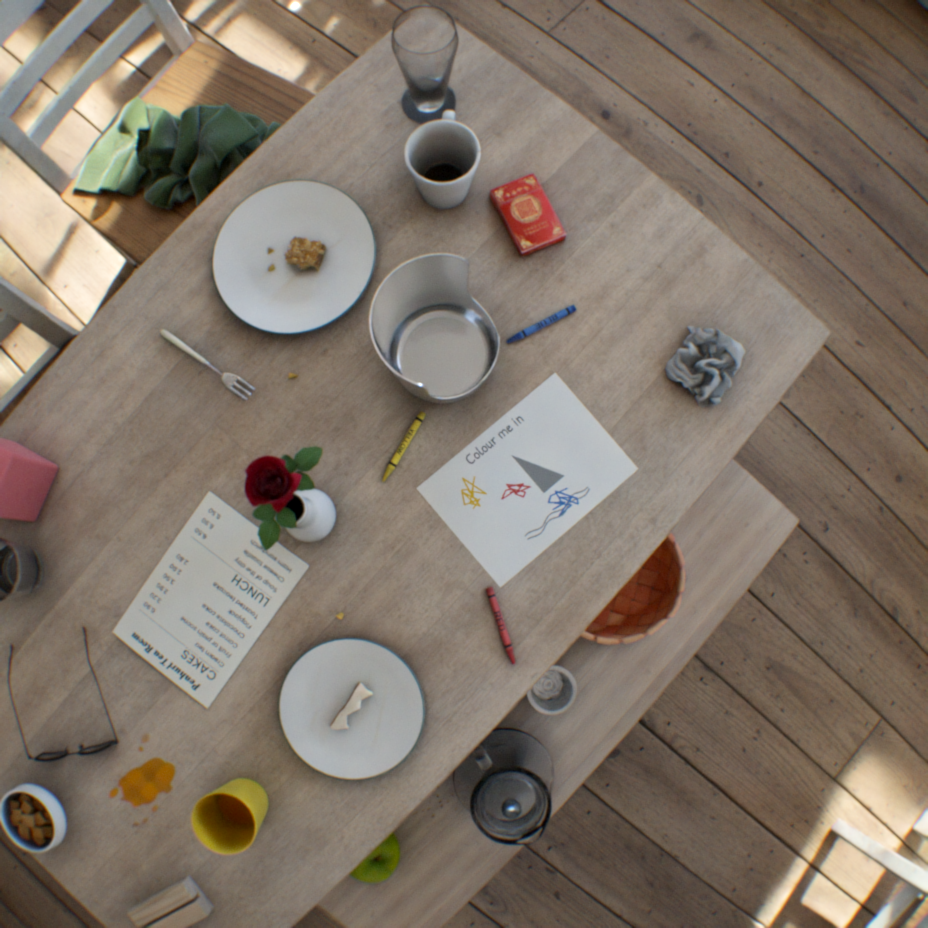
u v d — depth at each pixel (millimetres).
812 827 1650
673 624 1261
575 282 1021
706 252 1025
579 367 1008
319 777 953
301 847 943
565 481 992
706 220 1030
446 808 1231
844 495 1737
